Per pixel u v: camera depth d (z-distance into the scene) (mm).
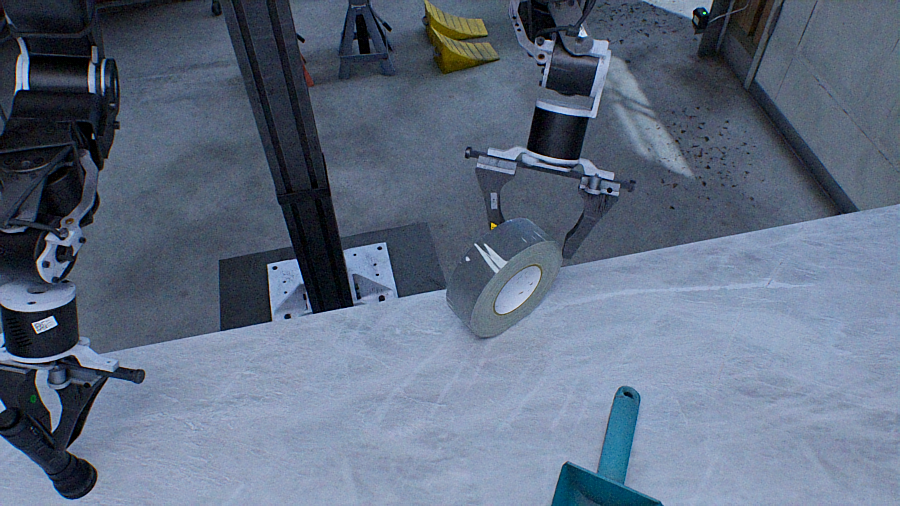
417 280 1154
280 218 1887
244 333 810
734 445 715
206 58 2355
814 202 1894
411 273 1164
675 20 2455
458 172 1989
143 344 1641
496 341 798
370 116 2151
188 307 1706
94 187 591
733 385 758
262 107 746
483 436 725
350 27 2181
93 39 668
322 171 823
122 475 705
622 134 2080
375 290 1110
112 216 1902
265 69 703
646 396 751
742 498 680
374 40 2211
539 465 704
